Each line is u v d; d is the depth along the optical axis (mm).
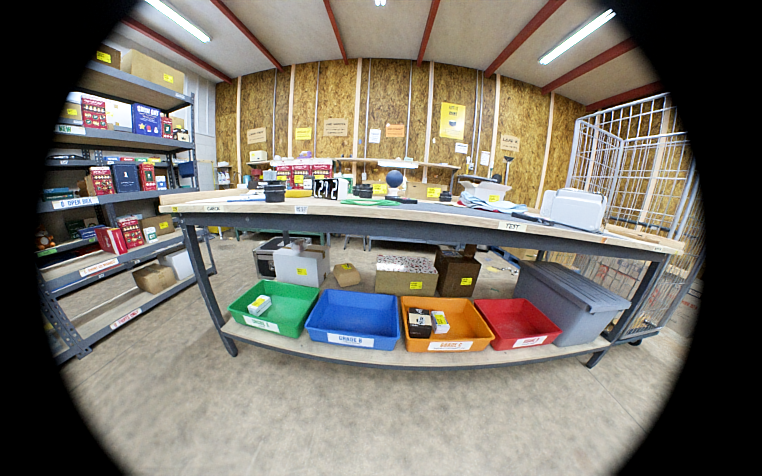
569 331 572
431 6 1135
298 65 2241
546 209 910
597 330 559
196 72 1887
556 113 2078
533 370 728
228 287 1379
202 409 482
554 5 694
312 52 1993
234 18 1134
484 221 381
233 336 691
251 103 2489
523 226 374
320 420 559
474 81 2131
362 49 1966
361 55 2104
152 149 1009
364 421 571
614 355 665
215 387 589
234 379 653
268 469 363
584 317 526
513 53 1520
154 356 615
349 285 1190
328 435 507
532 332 736
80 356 404
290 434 489
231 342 749
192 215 495
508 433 469
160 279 1007
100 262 569
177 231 1277
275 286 982
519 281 969
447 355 663
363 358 651
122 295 845
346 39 1761
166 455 290
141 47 1016
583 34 820
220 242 2502
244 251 2218
